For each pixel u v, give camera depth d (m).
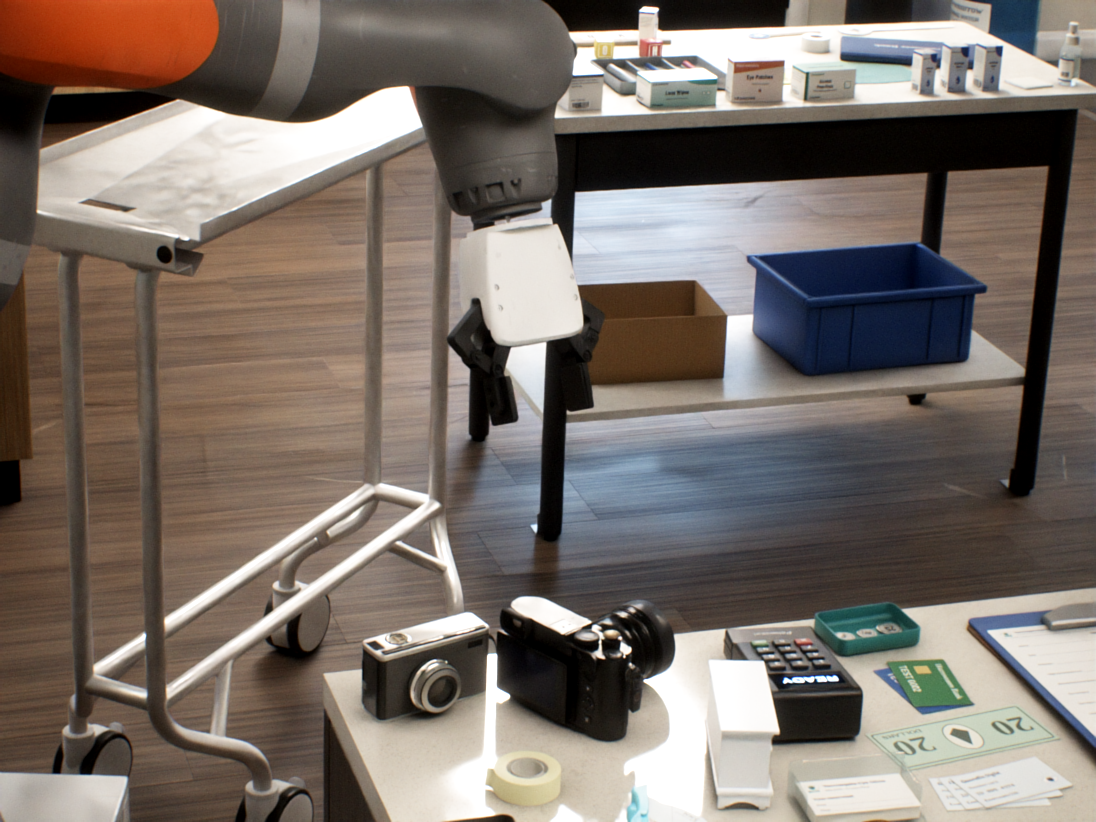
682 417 4.769
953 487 4.491
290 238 5.744
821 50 4.369
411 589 4.017
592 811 1.962
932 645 2.256
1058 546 4.262
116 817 2.192
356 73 1.985
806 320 4.344
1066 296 5.539
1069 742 2.094
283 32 1.950
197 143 3.140
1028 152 4.216
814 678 2.084
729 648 2.198
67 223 2.812
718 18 7.335
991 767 2.049
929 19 7.543
